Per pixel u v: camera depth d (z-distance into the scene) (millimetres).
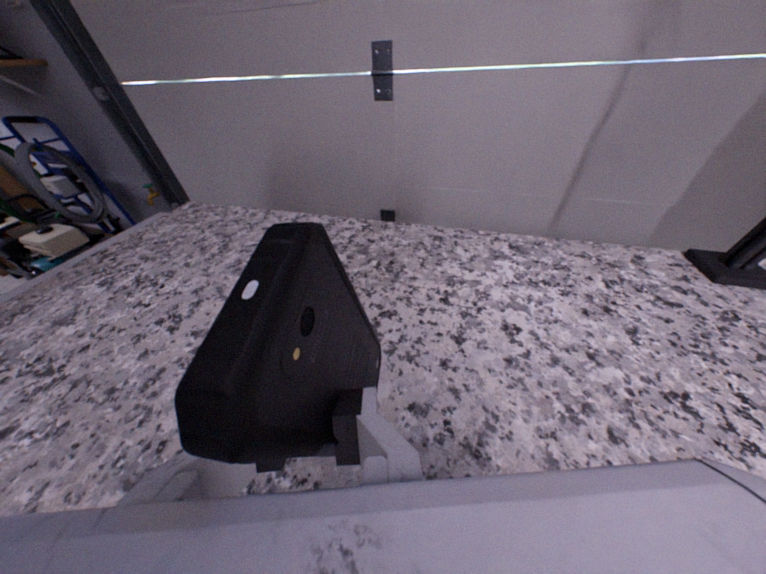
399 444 65
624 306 284
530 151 764
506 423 202
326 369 81
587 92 644
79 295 341
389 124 826
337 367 91
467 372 235
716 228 756
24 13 996
